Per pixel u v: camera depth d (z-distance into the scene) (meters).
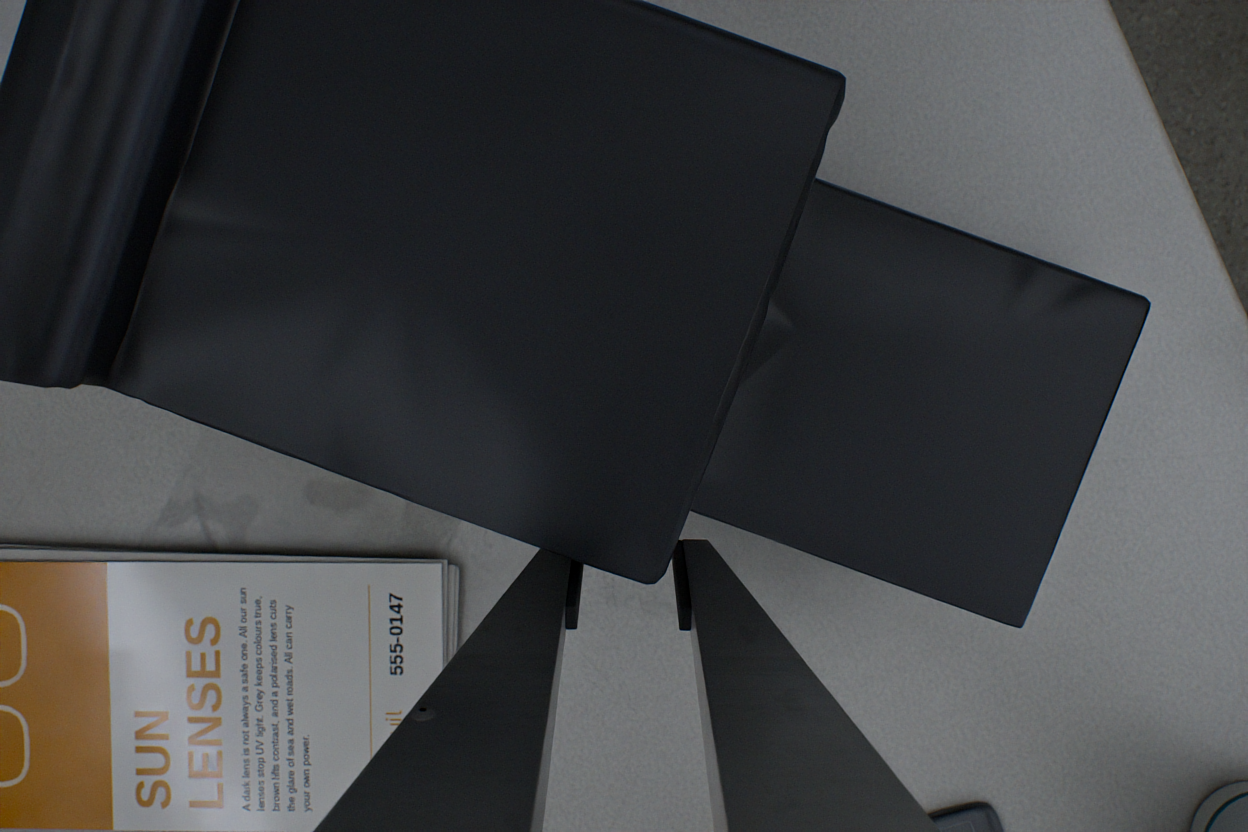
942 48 0.380
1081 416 0.268
